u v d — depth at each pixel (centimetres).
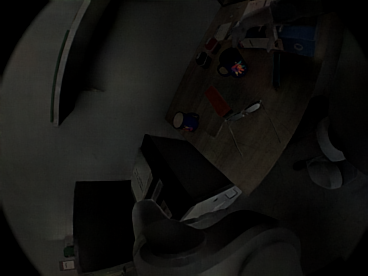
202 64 50.1
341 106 8.1
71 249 53.3
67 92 27.7
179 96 68.9
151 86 62.8
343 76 5.5
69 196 60.8
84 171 62.1
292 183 70.3
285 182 74.8
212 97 42.7
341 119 9.0
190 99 60.7
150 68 56.3
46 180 44.0
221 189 45.4
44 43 17.2
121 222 55.4
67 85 26.5
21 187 29.7
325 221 42.3
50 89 29.8
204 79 54.2
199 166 55.7
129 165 84.1
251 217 5.6
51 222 54.5
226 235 5.0
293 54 23.6
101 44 34.9
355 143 6.7
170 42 52.7
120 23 33.5
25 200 32.9
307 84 21.8
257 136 33.9
